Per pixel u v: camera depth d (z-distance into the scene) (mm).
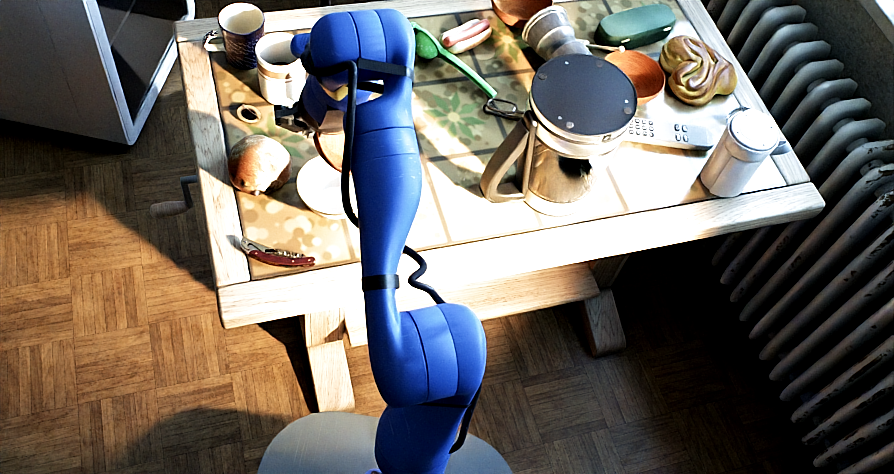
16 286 1895
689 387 1973
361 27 800
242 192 1320
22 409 1748
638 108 1529
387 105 801
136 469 1711
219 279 1231
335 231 1303
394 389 776
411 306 1792
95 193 2054
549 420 1883
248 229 1285
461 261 1301
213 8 2445
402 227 800
